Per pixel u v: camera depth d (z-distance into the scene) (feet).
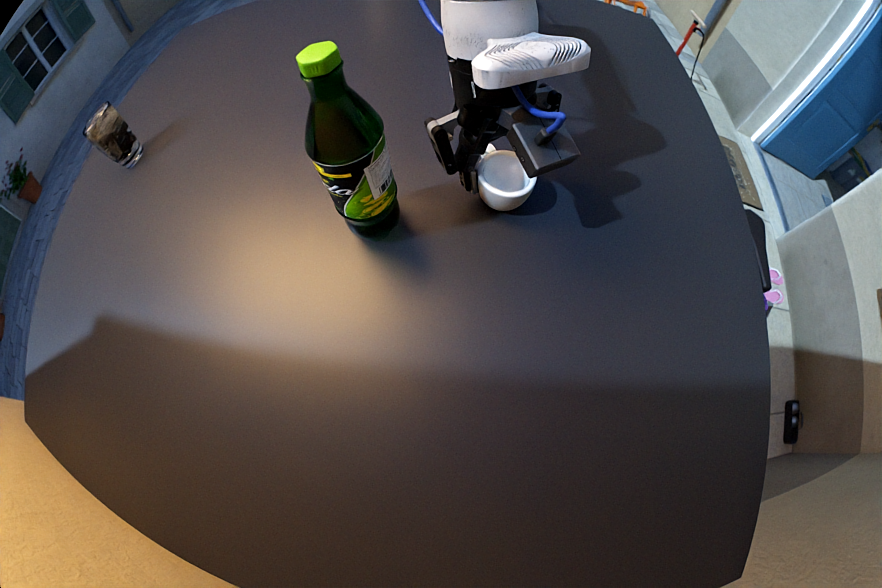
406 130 1.339
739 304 1.214
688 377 1.121
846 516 0.938
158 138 1.341
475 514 0.978
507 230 1.231
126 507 0.827
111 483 0.844
